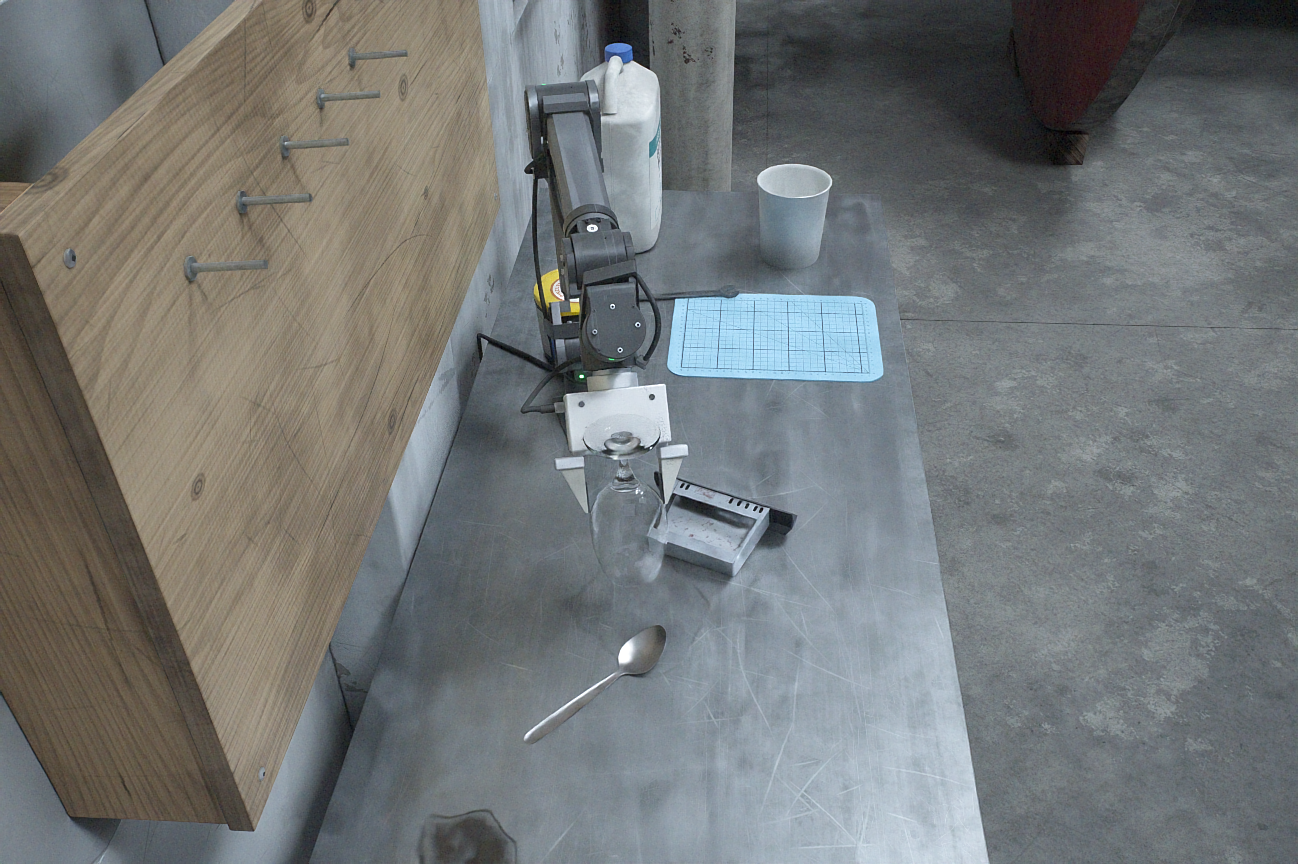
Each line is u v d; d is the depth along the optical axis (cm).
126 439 66.7
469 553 134.3
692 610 126.7
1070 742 214.4
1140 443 282.0
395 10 113.9
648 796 108.5
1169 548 253.6
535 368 163.3
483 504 140.9
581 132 130.6
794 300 175.9
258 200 80.1
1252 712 219.3
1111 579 246.6
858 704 116.4
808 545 134.4
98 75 89.0
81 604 73.4
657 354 165.6
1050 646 232.4
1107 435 284.6
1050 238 361.4
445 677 120.0
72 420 63.4
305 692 96.1
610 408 118.1
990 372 306.1
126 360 66.4
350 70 101.6
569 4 313.8
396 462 119.1
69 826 88.8
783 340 167.4
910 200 383.0
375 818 107.2
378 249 110.9
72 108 85.7
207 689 78.1
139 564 70.0
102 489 66.4
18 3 79.3
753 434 150.8
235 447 81.0
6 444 65.5
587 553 134.0
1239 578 246.3
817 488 142.2
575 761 111.7
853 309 173.6
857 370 161.3
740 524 135.7
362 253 106.3
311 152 93.2
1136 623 236.8
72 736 82.1
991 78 462.7
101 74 89.4
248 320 82.4
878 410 154.4
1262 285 337.4
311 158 93.2
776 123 433.1
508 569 132.1
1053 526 259.6
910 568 131.2
